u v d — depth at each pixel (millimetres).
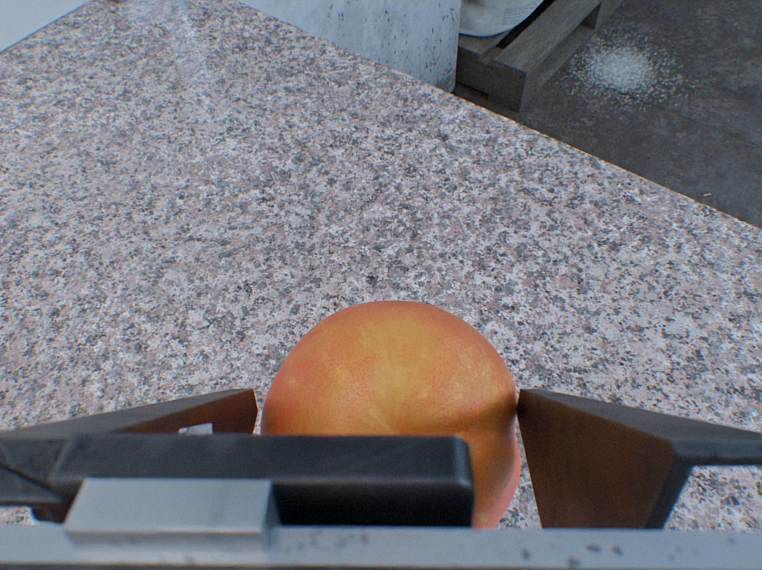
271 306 430
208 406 134
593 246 445
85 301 442
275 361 405
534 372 390
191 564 67
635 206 464
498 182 486
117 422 99
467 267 440
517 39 1589
